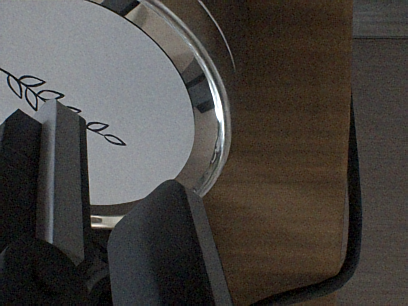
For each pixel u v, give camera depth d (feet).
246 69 0.570
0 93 0.424
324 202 0.681
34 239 0.207
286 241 0.741
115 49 0.380
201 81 0.388
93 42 0.379
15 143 0.269
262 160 0.650
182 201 0.345
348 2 0.502
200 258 0.310
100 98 0.412
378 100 2.361
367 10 2.881
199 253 0.313
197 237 0.325
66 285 0.196
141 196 0.477
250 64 0.565
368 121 2.264
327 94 0.574
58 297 0.194
